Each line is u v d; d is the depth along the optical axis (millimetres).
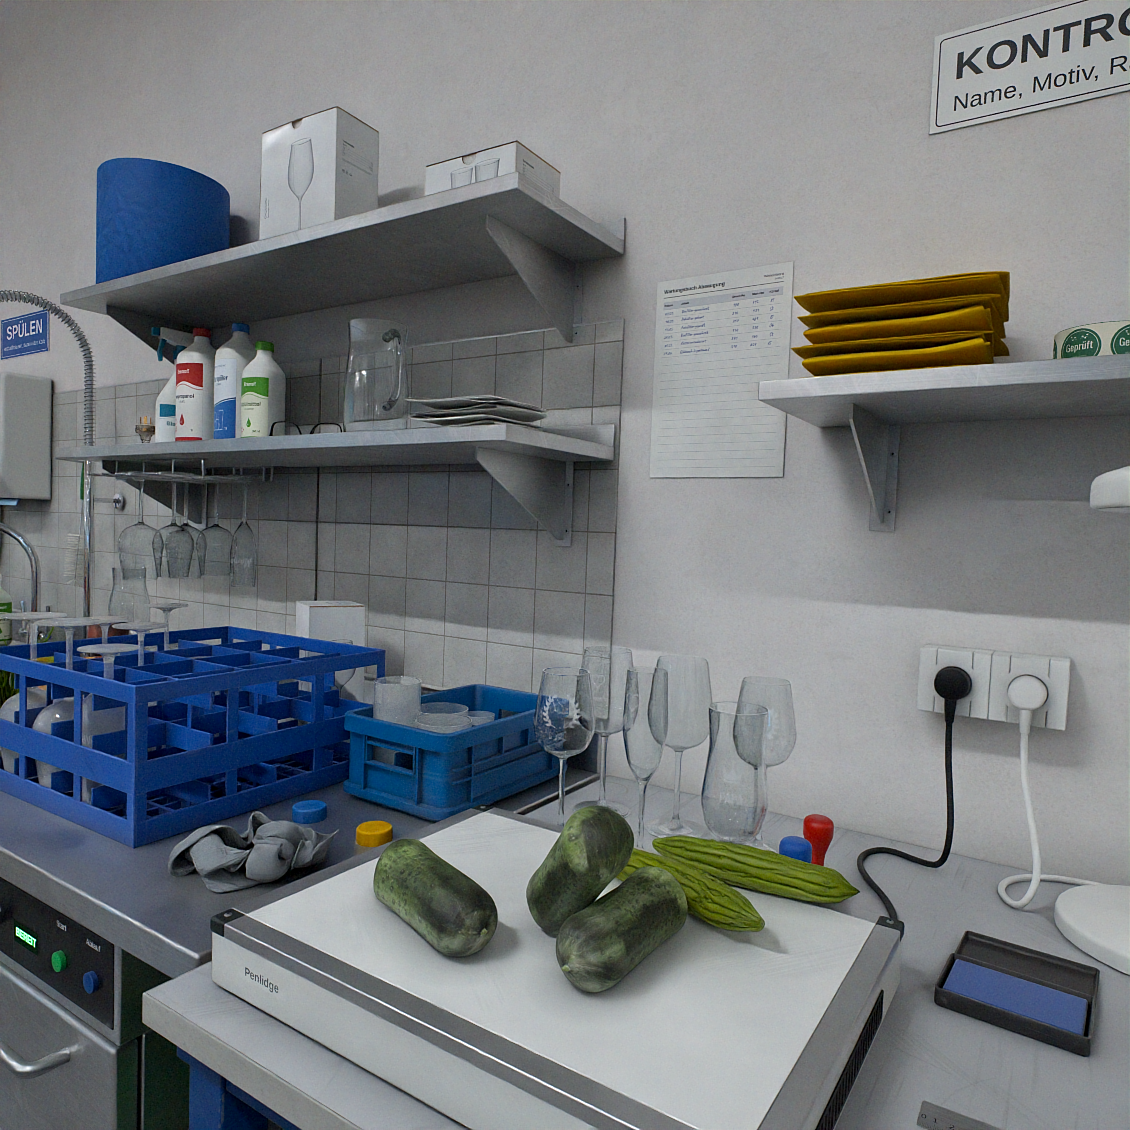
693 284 1186
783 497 1121
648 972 594
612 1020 534
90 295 1598
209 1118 636
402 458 1361
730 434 1159
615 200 1258
